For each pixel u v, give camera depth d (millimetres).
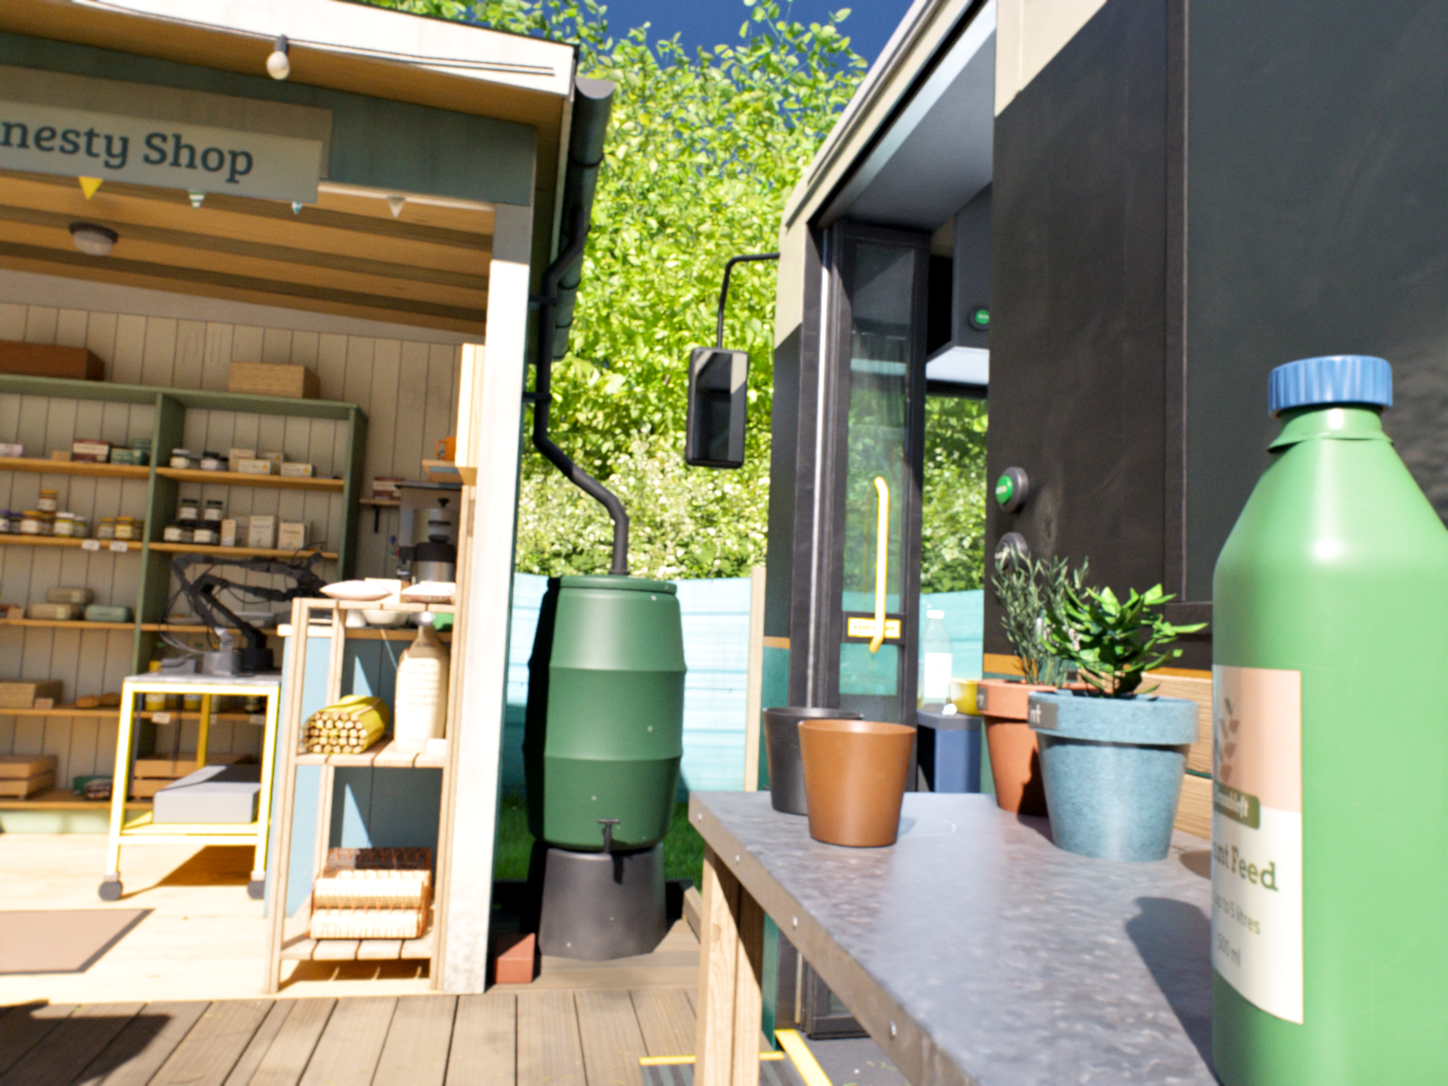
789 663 2493
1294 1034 321
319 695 3199
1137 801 732
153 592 4327
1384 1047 312
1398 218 792
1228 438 970
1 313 4478
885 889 626
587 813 2884
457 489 4146
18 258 4340
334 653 3149
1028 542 1344
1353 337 829
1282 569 337
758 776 2721
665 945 3025
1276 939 328
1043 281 1347
